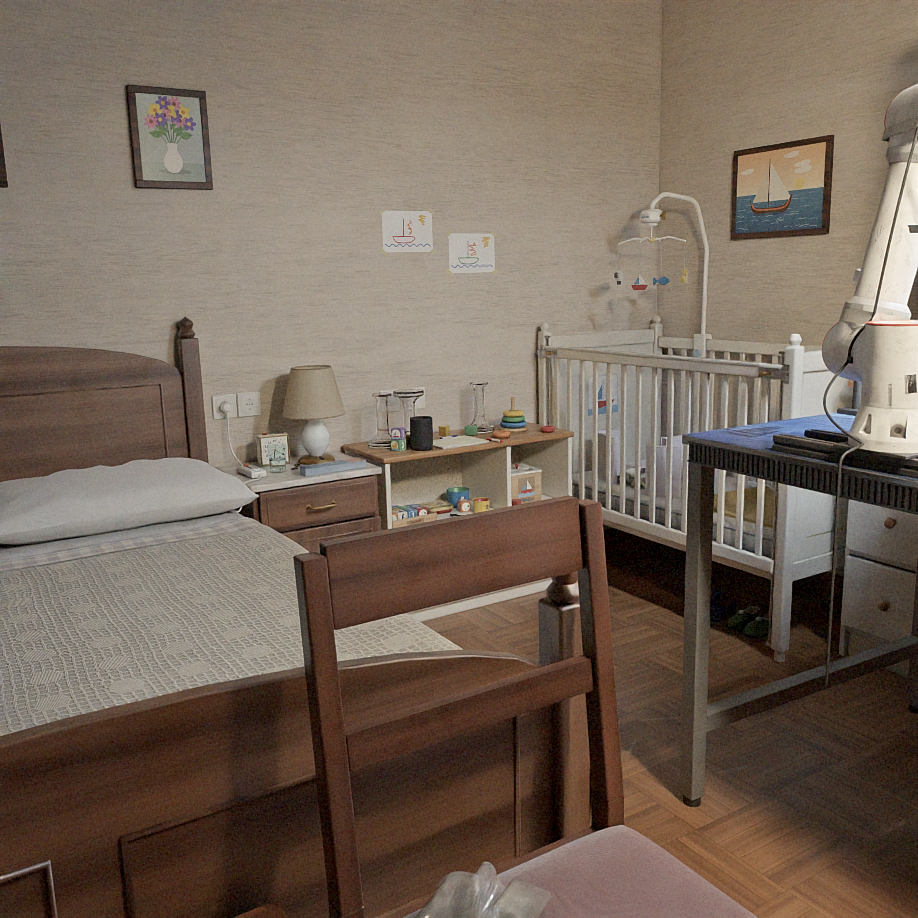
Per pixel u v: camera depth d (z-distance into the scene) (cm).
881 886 176.7
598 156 369.2
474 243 344.2
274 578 197.0
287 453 303.3
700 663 197.4
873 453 150.5
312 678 101.6
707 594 195.0
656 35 375.3
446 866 125.4
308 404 293.4
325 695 102.0
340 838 103.6
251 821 108.1
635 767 221.6
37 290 267.0
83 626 172.3
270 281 304.2
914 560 254.9
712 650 288.7
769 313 347.8
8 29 252.7
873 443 150.0
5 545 230.3
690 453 184.4
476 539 113.0
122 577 200.7
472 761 124.9
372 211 319.9
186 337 286.7
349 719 113.2
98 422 277.4
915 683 243.2
